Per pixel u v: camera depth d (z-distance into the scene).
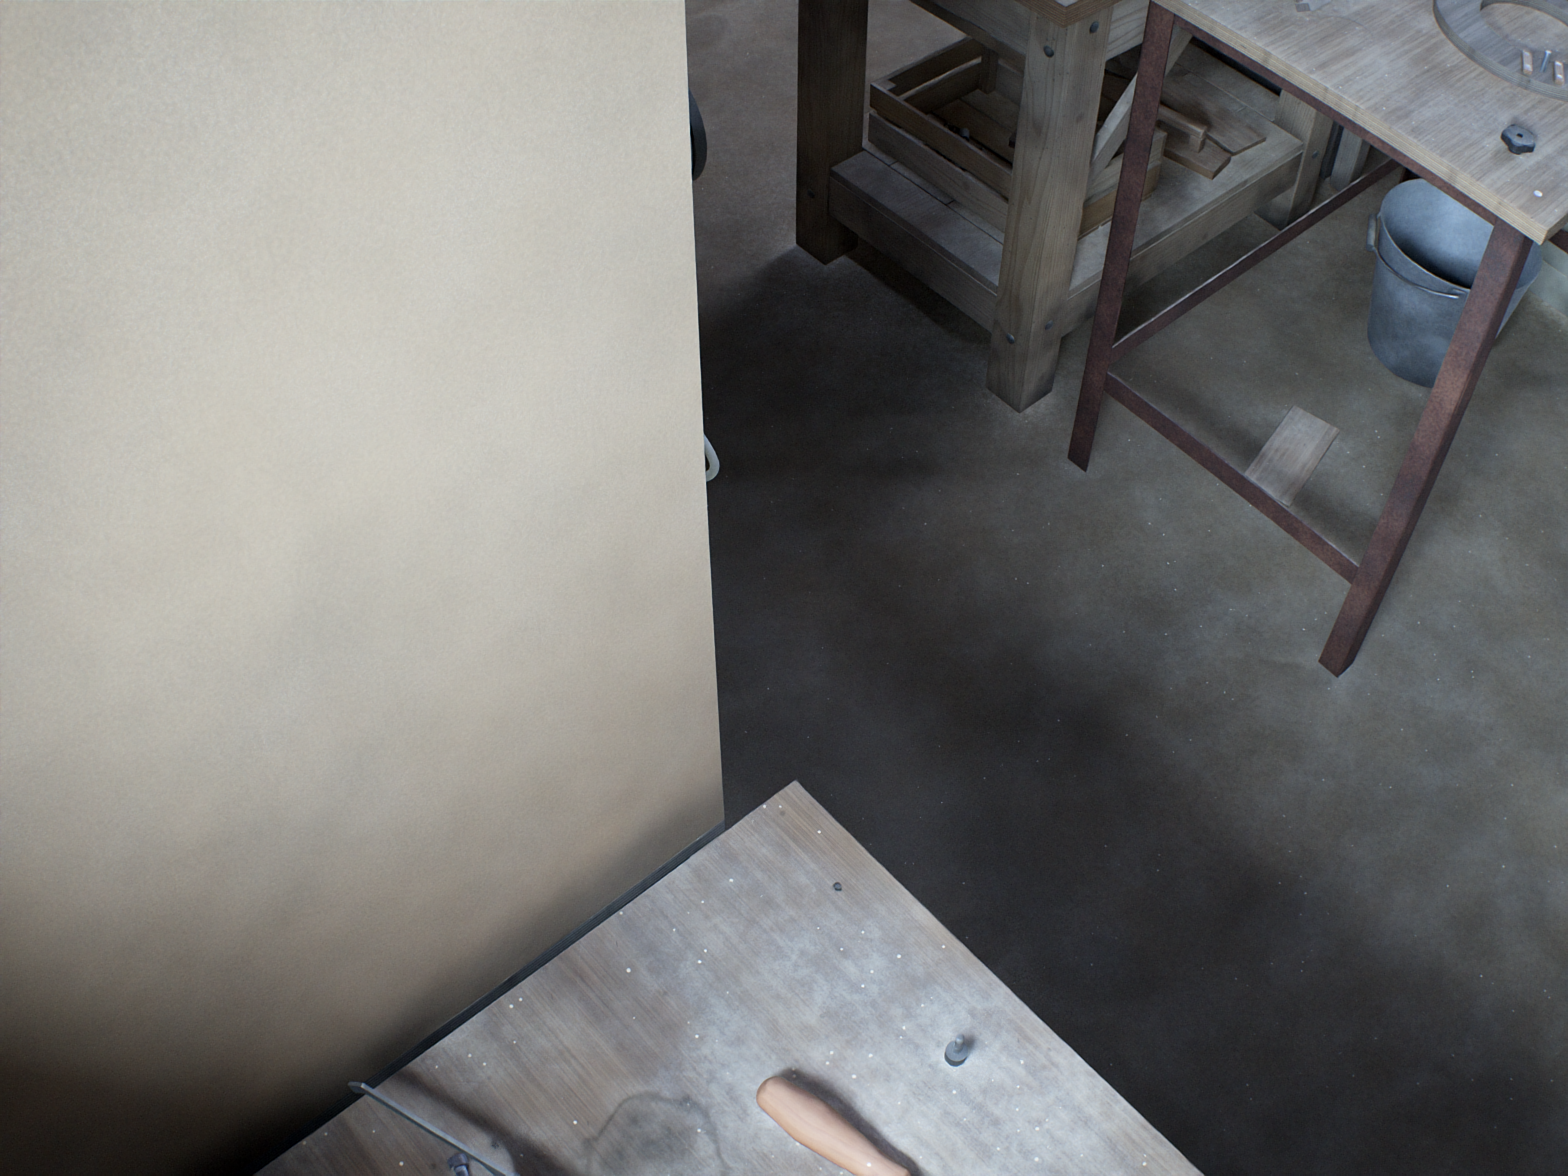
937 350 2.706
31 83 0.469
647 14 0.647
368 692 0.810
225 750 0.756
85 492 0.597
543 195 0.676
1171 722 2.271
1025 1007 1.064
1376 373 2.701
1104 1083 1.030
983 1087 1.030
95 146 0.503
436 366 0.698
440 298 0.673
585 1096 1.023
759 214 2.914
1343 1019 1.995
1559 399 2.681
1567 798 2.191
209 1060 0.916
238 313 0.599
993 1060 1.041
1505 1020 1.985
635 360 0.794
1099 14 2.040
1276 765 2.228
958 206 2.598
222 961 0.863
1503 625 2.378
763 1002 1.065
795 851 1.134
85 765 0.690
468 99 0.612
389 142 0.598
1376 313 2.668
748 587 2.406
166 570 0.656
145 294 0.560
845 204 2.680
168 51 0.500
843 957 1.086
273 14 0.521
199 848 0.788
